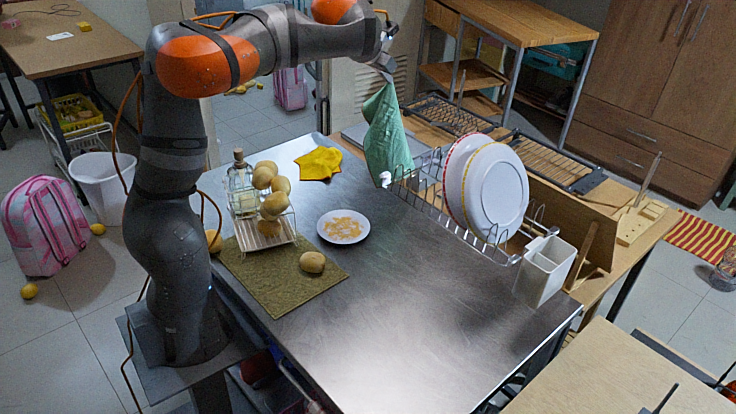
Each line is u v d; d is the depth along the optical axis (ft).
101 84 11.855
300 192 5.552
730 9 8.350
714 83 8.940
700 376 5.083
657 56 9.469
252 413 6.216
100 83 11.890
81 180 8.114
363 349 3.955
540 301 3.752
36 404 6.201
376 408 3.564
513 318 4.283
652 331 7.628
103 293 7.661
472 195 3.640
